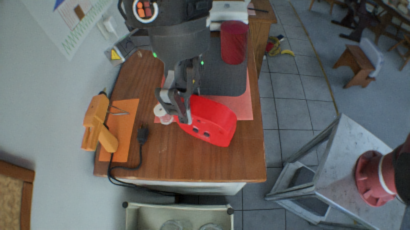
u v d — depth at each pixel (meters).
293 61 1.633
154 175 0.349
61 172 0.267
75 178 0.309
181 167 0.355
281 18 1.935
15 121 0.156
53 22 0.150
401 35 2.173
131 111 0.401
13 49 0.123
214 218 0.516
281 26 1.861
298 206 1.022
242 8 0.452
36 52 0.175
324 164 0.501
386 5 1.177
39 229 0.184
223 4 0.462
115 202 0.466
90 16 0.231
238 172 0.352
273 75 1.558
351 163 0.499
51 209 0.225
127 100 0.413
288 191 0.734
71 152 0.301
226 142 0.327
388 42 1.969
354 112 1.431
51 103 0.237
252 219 1.137
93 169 0.351
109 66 0.424
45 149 0.227
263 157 0.362
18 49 0.133
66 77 0.268
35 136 0.202
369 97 1.503
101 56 0.379
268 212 1.152
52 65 0.222
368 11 1.443
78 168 0.322
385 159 0.392
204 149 0.368
